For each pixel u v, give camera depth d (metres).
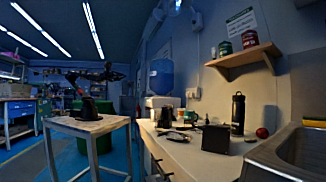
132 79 5.419
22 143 1.210
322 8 0.183
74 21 2.346
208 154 0.319
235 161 0.257
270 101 0.423
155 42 2.185
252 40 0.406
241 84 0.584
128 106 4.336
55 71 4.714
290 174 0.080
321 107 0.220
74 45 3.728
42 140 1.532
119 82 6.333
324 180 0.053
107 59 5.767
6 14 1.321
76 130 0.477
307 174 0.070
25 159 0.886
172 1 0.863
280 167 0.100
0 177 0.495
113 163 1.338
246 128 0.535
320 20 0.200
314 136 0.196
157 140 0.457
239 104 0.449
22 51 3.275
